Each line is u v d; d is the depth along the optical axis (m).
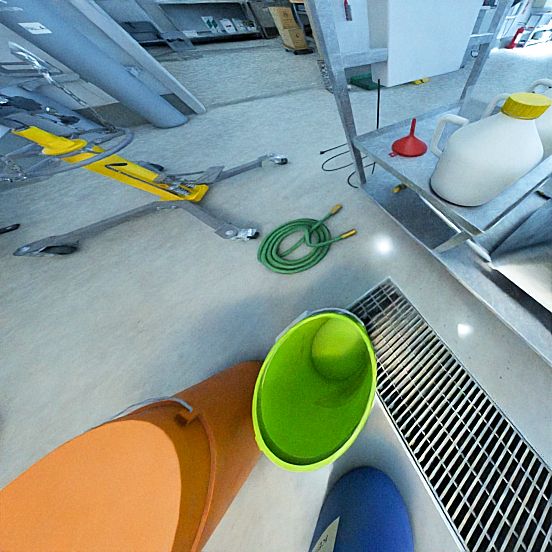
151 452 0.279
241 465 0.358
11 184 1.104
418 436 0.519
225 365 0.572
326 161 1.268
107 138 0.693
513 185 0.494
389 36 0.416
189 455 0.286
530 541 0.387
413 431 0.497
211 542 0.387
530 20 3.749
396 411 0.508
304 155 1.322
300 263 0.775
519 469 0.455
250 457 0.383
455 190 0.398
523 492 0.430
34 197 1.055
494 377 0.552
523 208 0.787
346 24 1.982
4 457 0.459
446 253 0.651
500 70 2.781
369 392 0.394
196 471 0.289
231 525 0.399
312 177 1.162
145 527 0.240
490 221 0.416
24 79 0.513
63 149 0.610
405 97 2.063
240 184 1.121
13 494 0.256
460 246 0.669
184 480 0.266
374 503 0.374
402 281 0.738
